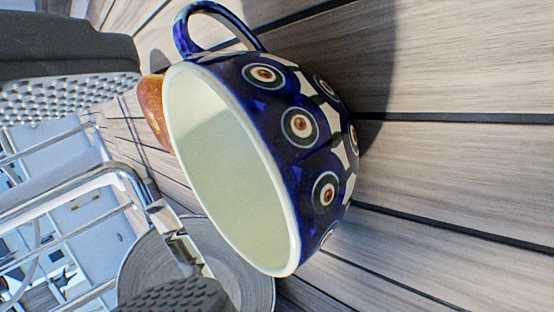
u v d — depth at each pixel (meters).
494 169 0.120
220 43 0.240
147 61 0.391
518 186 0.115
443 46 0.116
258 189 0.214
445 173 0.139
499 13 0.096
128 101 0.568
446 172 0.139
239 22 0.158
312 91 0.137
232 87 0.122
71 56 0.062
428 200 0.153
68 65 0.062
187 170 0.205
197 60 0.136
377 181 0.175
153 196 0.691
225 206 0.208
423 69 0.127
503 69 0.103
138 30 0.374
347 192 0.143
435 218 0.154
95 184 1.288
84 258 2.102
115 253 2.215
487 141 0.118
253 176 0.216
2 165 1.050
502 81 0.105
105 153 1.243
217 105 0.201
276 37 0.188
